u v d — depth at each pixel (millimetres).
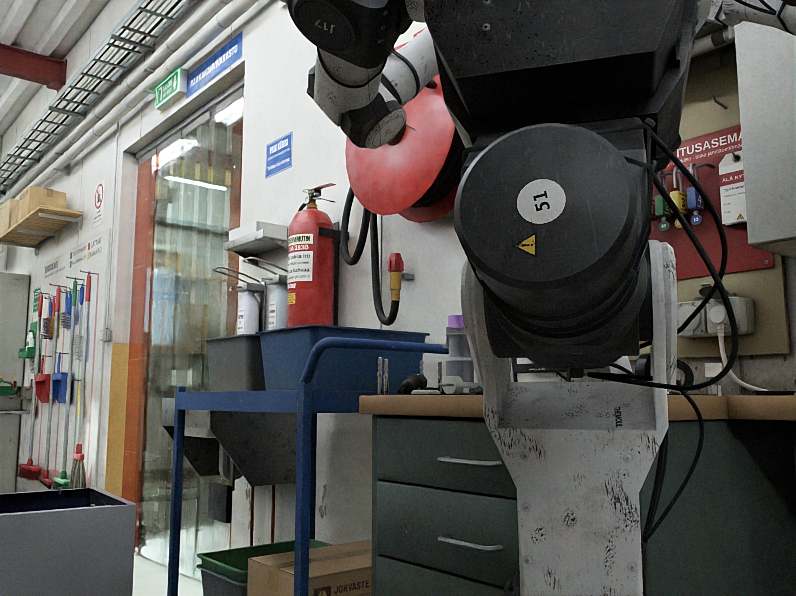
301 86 2869
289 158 2891
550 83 573
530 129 464
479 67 567
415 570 1330
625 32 533
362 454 2361
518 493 641
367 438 2348
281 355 1858
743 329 1374
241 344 2024
